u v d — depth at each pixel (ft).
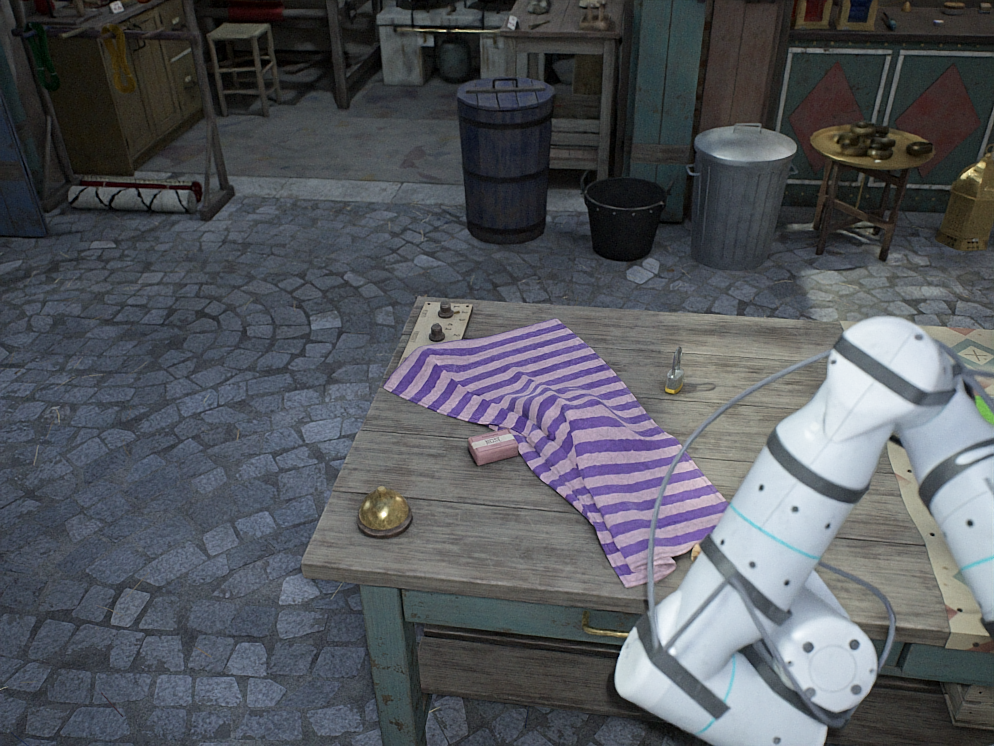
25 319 11.522
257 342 10.951
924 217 13.597
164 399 9.991
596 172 15.344
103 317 11.527
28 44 13.588
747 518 2.906
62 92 14.844
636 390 5.593
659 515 4.645
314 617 7.363
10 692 6.820
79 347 10.937
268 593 7.601
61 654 7.106
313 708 6.654
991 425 2.821
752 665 3.017
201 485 8.755
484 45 19.014
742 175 11.406
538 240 13.182
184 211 14.113
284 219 13.965
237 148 16.654
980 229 12.494
